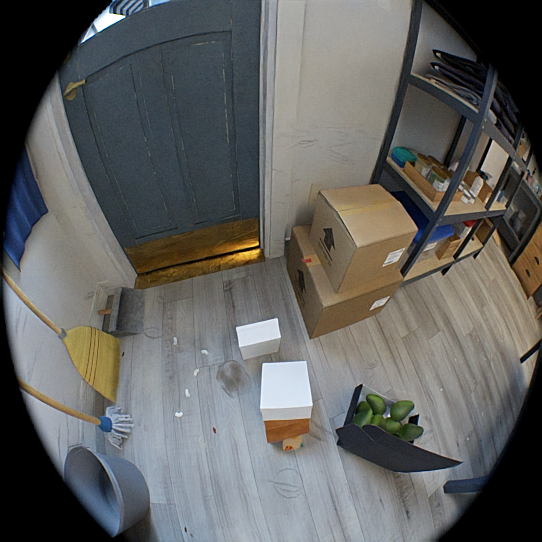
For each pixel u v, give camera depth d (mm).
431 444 632
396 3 378
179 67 509
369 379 834
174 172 771
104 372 655
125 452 571
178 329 925
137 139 620
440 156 1002
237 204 1002
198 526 463
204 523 476
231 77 599
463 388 760
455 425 657
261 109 694
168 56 469
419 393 780
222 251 1173
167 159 722
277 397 616
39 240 451
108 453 542
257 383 817
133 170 694
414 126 821
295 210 1029
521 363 741
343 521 498
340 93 662
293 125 703
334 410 762
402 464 473
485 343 896
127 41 356
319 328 868
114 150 602
